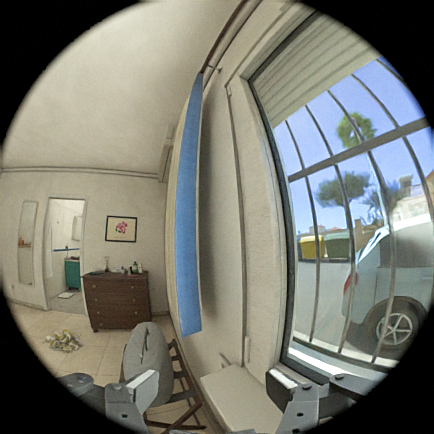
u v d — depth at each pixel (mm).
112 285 1194
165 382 287
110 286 1177
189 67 573
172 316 1500
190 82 704
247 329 240
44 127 480
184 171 337
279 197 219
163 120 1066
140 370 271
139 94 709
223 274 340
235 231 305
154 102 832
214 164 437
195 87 427
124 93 649
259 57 214
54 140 712
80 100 505
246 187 258
